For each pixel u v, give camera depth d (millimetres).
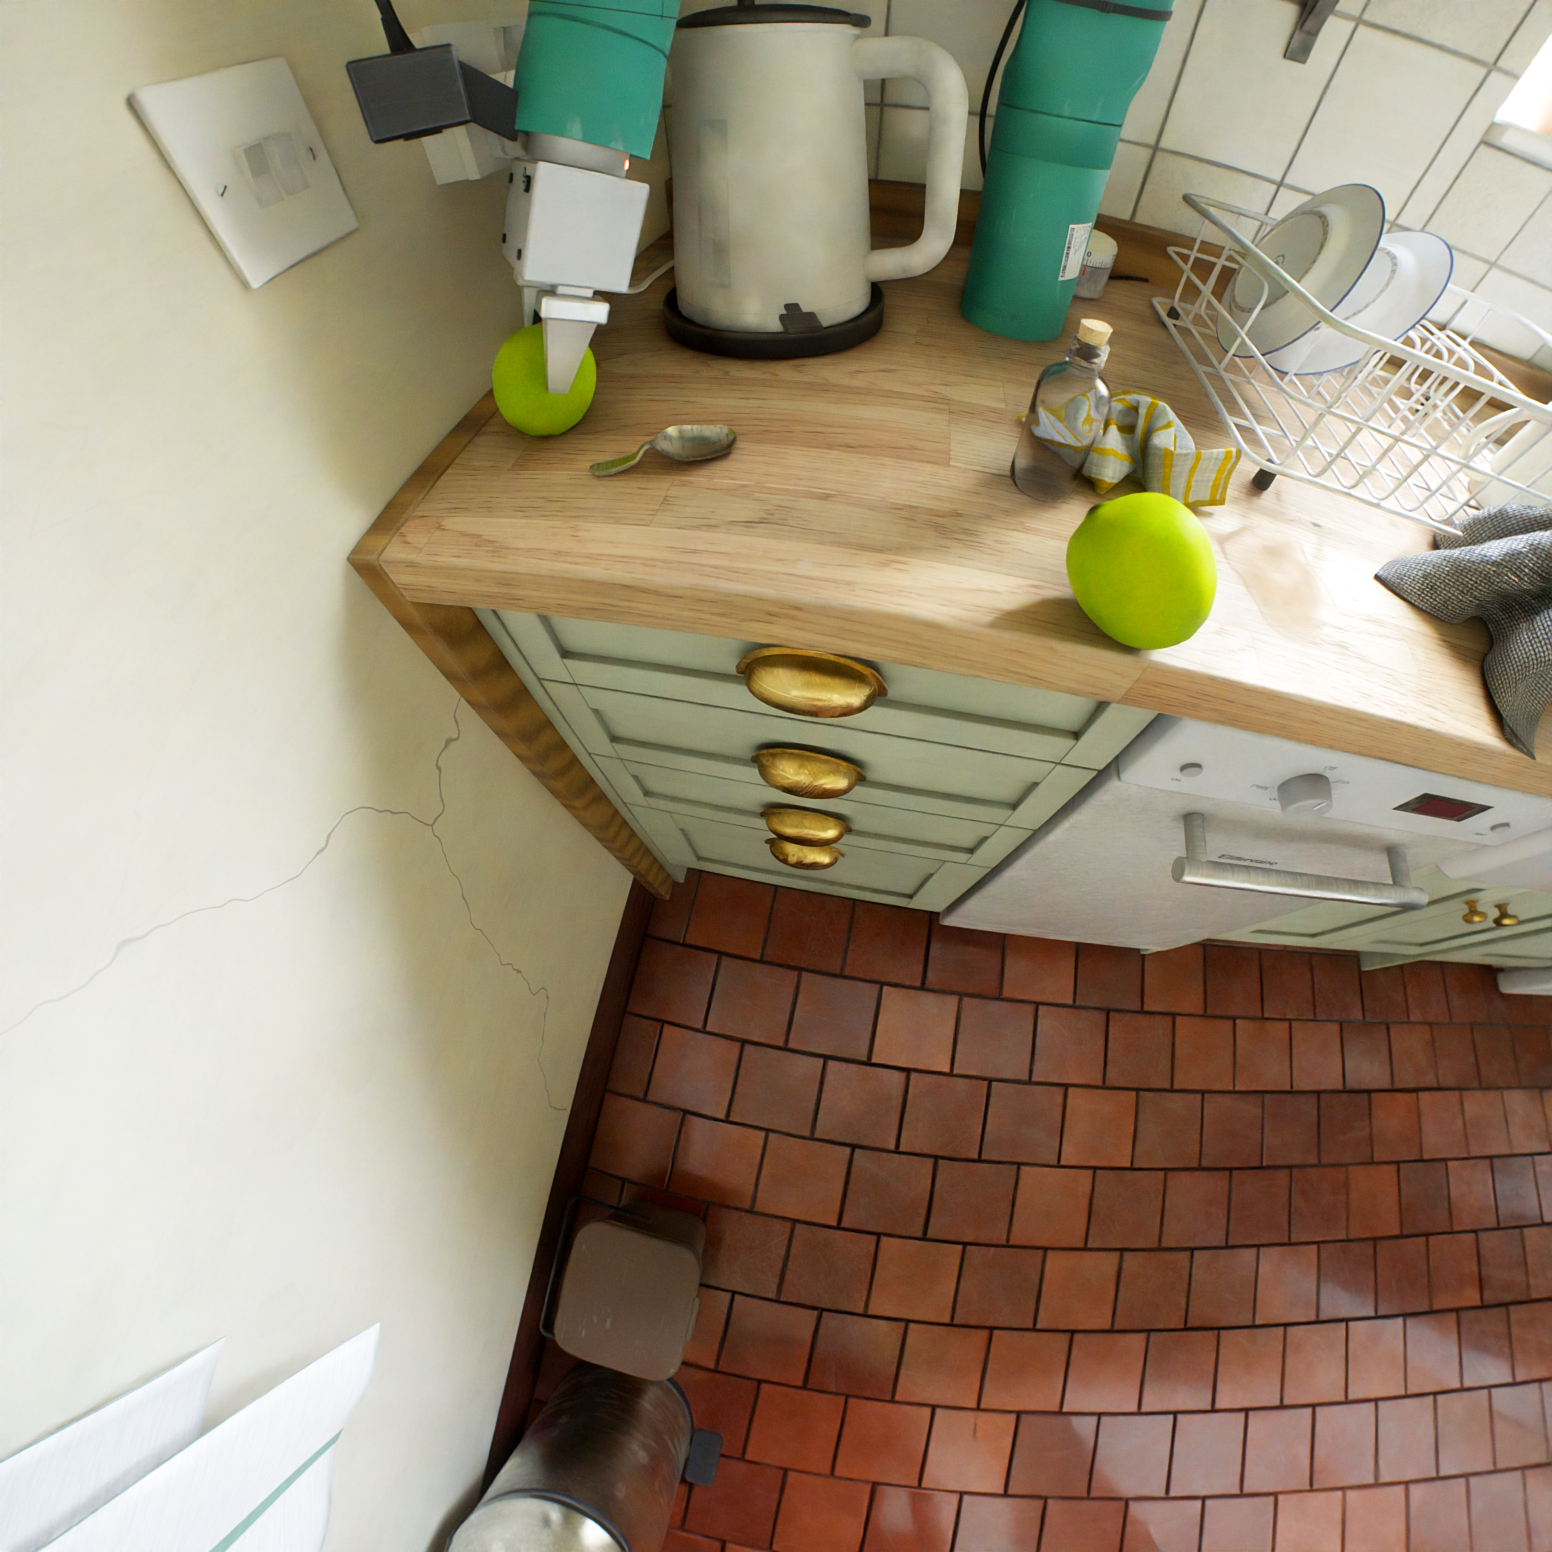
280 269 188
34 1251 125
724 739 518
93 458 144
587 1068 828
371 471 295
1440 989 911
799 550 278
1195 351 424
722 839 803
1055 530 287
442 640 365
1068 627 255
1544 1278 591
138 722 184
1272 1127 826
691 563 274
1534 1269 603
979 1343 691
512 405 296
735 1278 760
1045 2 203
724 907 1085
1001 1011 979
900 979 1015
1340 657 249
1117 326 437
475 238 309
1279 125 351
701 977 1020
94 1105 159
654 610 289
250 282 178
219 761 229
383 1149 363
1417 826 357
